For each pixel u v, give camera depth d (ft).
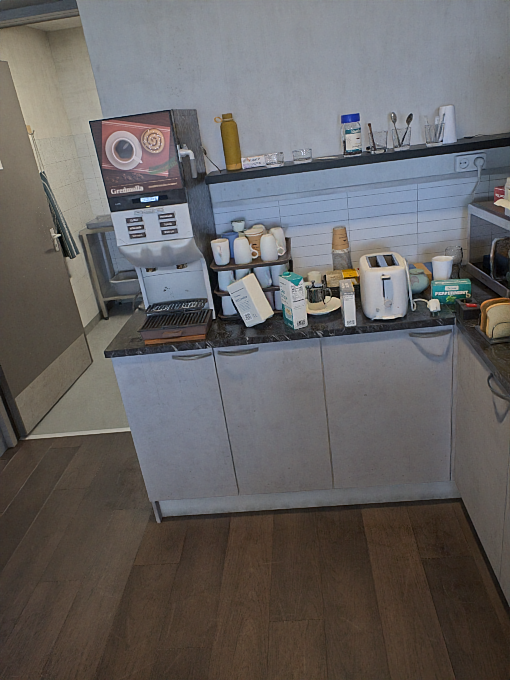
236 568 6.782
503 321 5.287
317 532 7.175
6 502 8.664
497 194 6.717
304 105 7.080
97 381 12.481
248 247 6.766
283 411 6.773
